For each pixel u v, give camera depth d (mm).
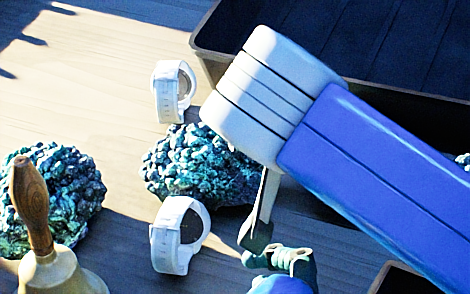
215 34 1002
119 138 948
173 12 1107
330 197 551
